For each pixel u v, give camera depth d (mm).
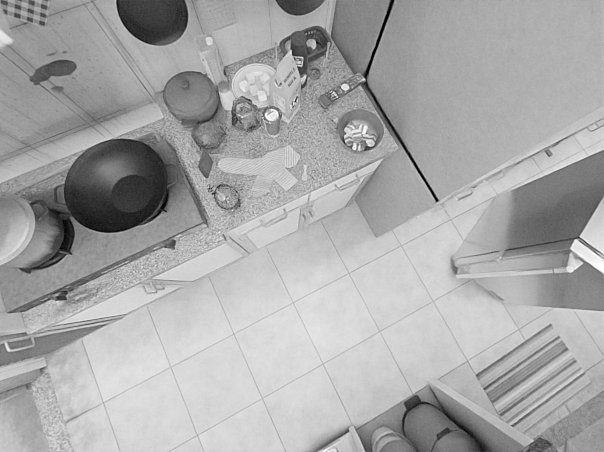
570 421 1707
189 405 1628
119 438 1578
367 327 1765
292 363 1701
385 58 998
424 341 1764
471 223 1941
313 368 1701
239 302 1760
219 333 1717
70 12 752
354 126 1072
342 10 1102
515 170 2041
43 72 852
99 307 1218
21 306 968
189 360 1678
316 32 1158
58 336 1331
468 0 648
